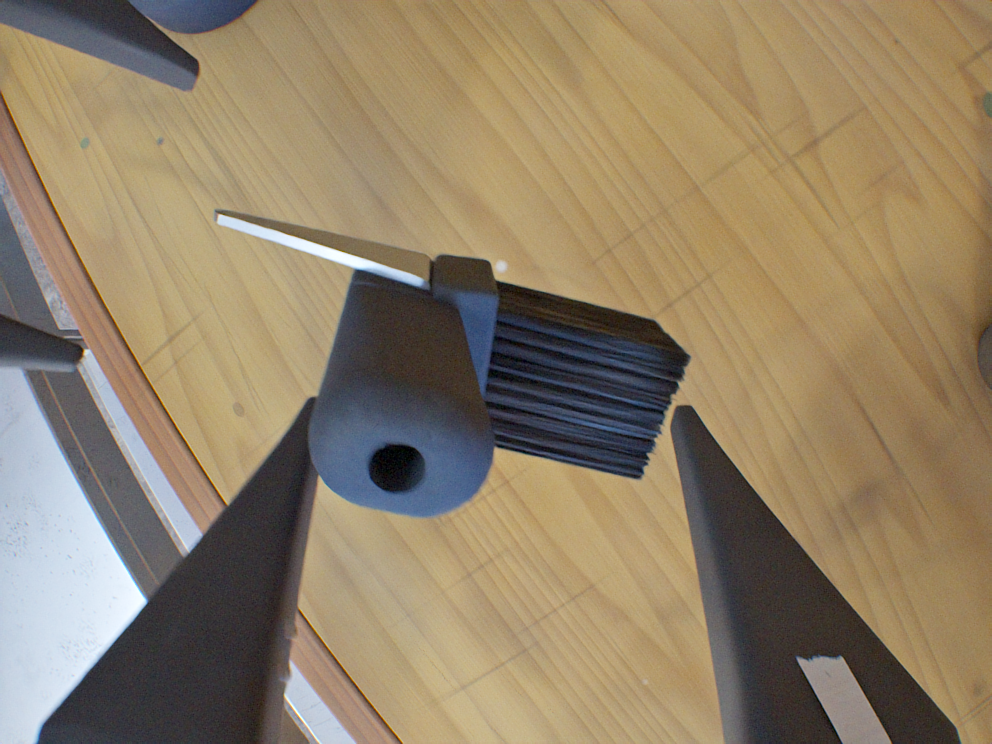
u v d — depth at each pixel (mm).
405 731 294
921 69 250
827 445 265
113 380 303
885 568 264
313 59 283
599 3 267
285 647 125
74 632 369
